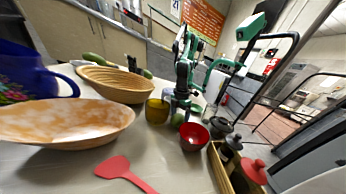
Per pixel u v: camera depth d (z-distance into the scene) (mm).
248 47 482
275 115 4227
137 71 583
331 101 3917
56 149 244
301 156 1040
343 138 870
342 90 3796
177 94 314
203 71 2326
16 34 1592
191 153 324
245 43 2903
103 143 258
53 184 204
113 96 361
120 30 1704
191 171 278
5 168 211
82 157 241
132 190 216
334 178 610
